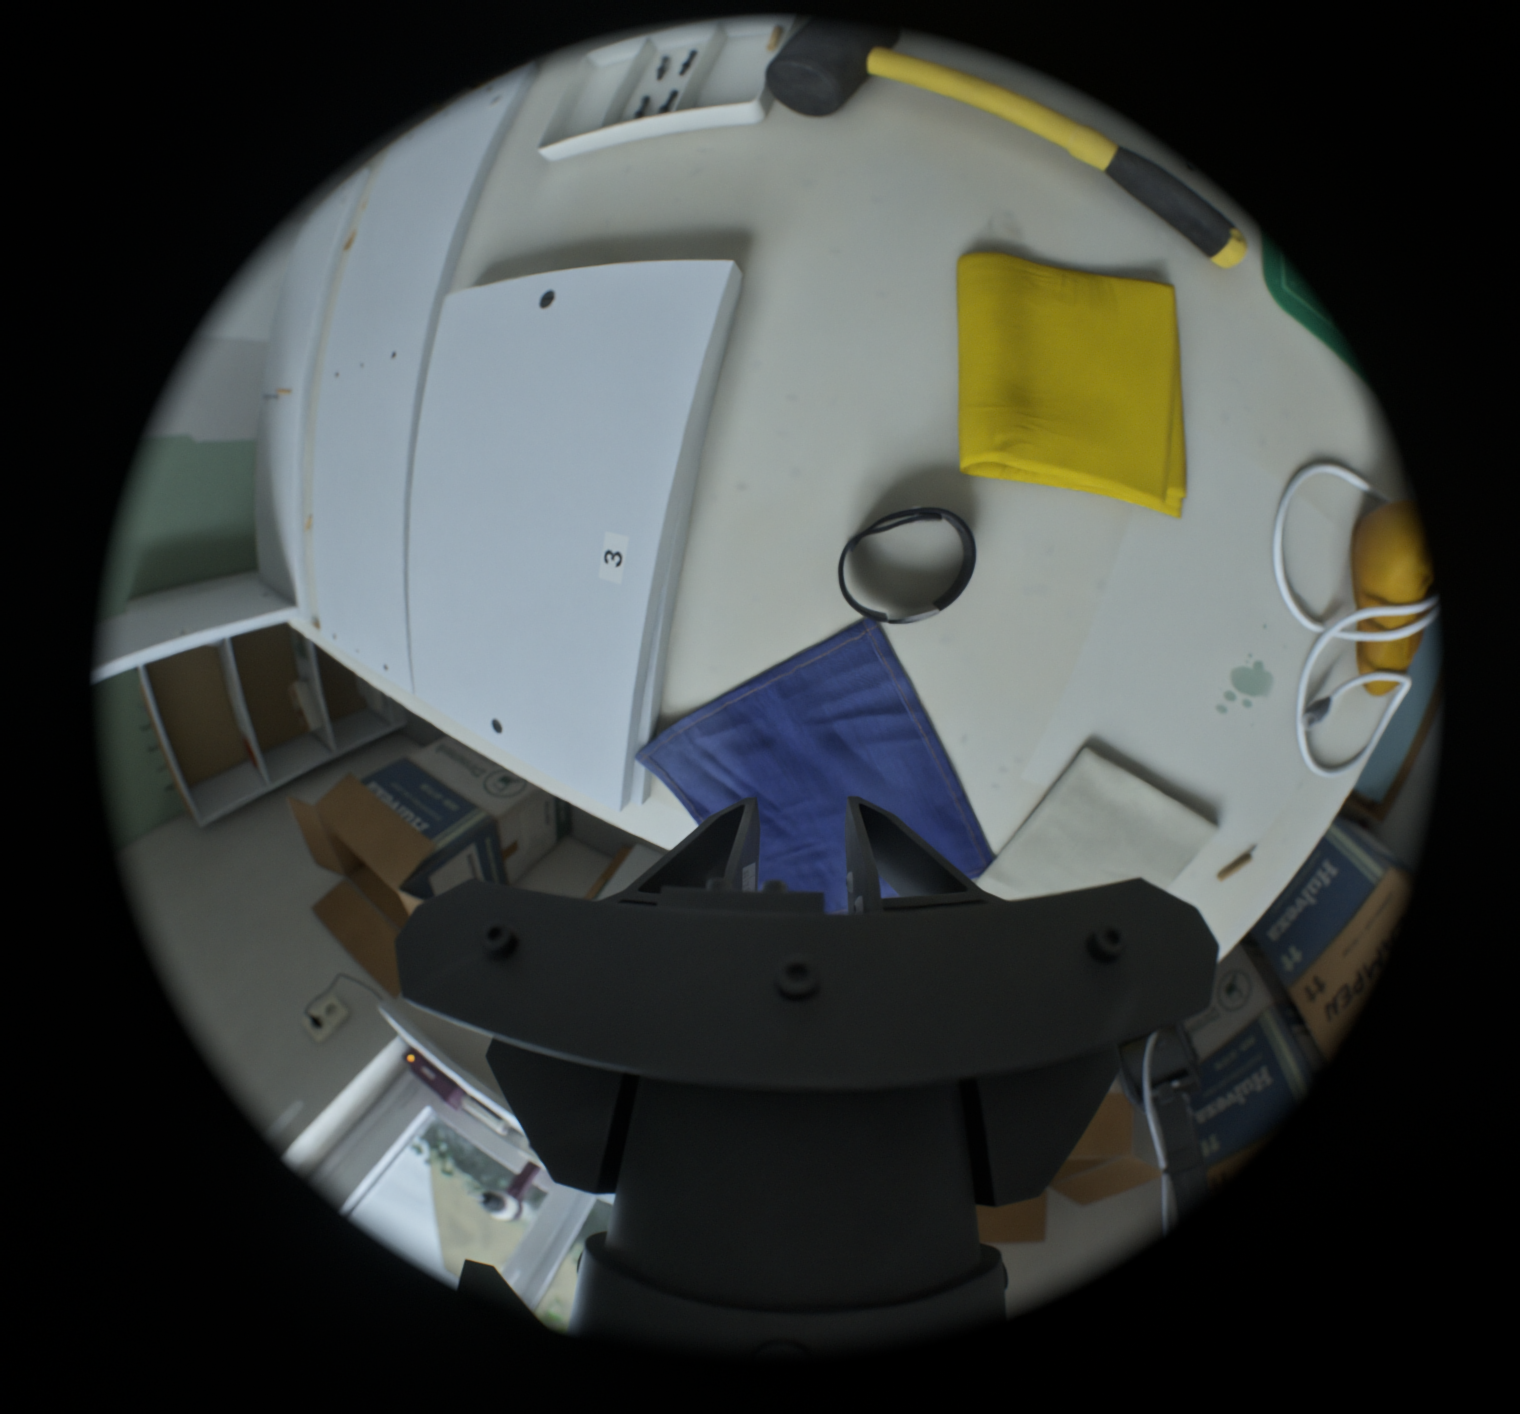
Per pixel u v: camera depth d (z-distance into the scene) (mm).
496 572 276
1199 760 209
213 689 863
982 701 245
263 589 456
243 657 975
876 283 180
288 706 1219
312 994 621
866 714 267
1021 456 183
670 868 94
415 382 262
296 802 815
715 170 168
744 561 258
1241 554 165
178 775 638
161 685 641
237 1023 417
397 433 284
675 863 95
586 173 181
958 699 249
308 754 1239
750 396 223
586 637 270
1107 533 192
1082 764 230
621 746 291
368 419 290
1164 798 218
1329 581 141
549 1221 477
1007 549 213
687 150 163
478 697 324
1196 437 155
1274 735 184
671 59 121
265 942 645
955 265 164
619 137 158
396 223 206
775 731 288
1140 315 135
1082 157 98
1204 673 194
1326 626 146
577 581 259
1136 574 193
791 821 308
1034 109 85
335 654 457
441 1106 629
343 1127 434
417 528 288
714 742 304
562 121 154
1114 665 213
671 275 179
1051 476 186
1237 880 219
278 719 1178
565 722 300
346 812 841
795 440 226
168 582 609
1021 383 171
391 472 300
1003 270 148
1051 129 91
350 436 304
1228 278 105
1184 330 133
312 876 911
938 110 116
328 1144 374
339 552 362
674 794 328
